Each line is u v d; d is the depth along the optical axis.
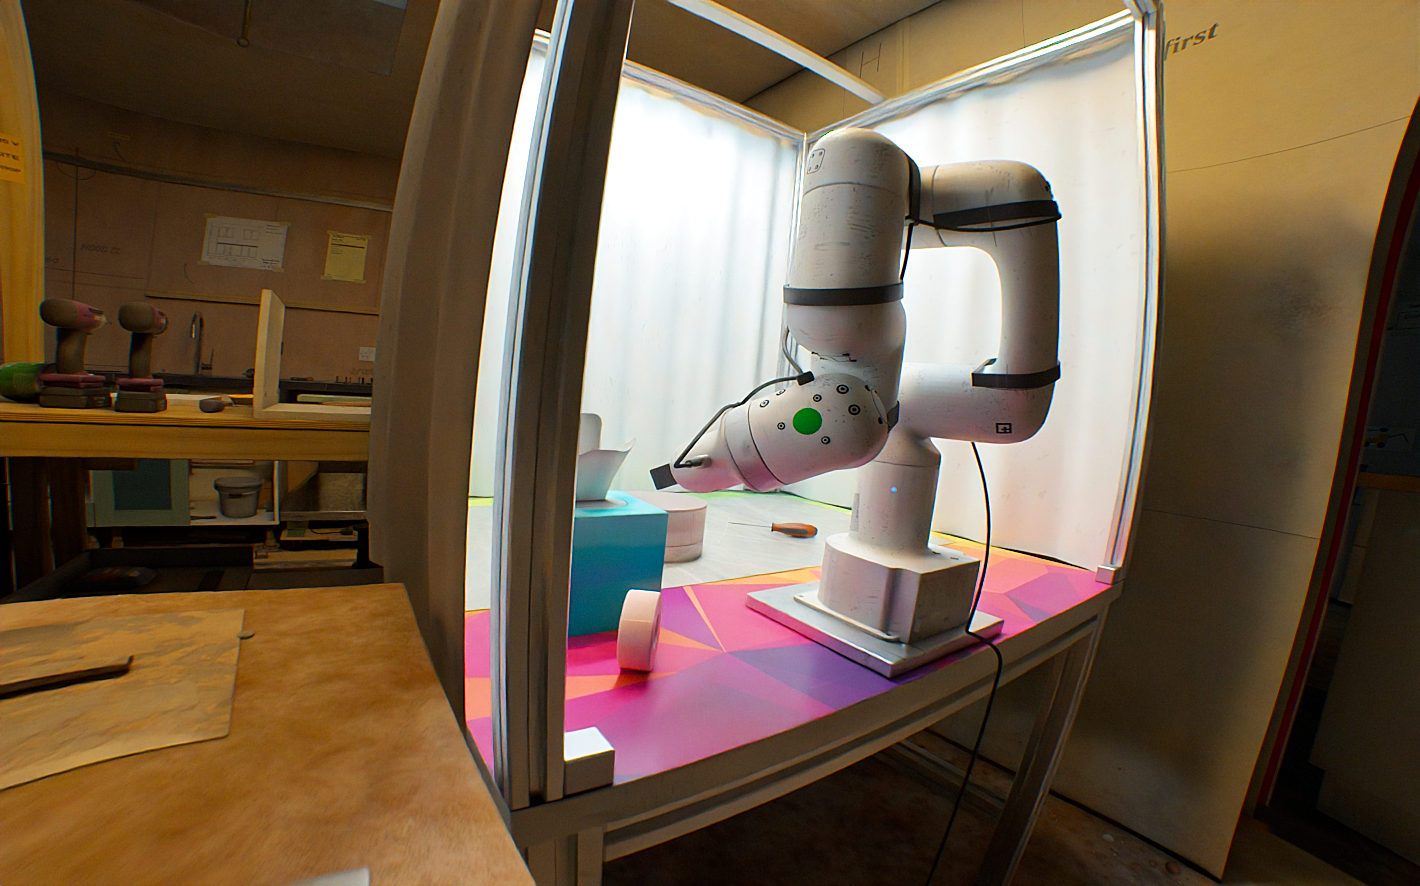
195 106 2.077
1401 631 0.925
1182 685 0.910
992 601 0.641
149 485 1.996
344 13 1.802
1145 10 0.660
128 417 0.804
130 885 0.095
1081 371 0.848
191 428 0.871
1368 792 0.953
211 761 0.132
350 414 1.059
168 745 0.134
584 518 0.466
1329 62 0.746
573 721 0.342
